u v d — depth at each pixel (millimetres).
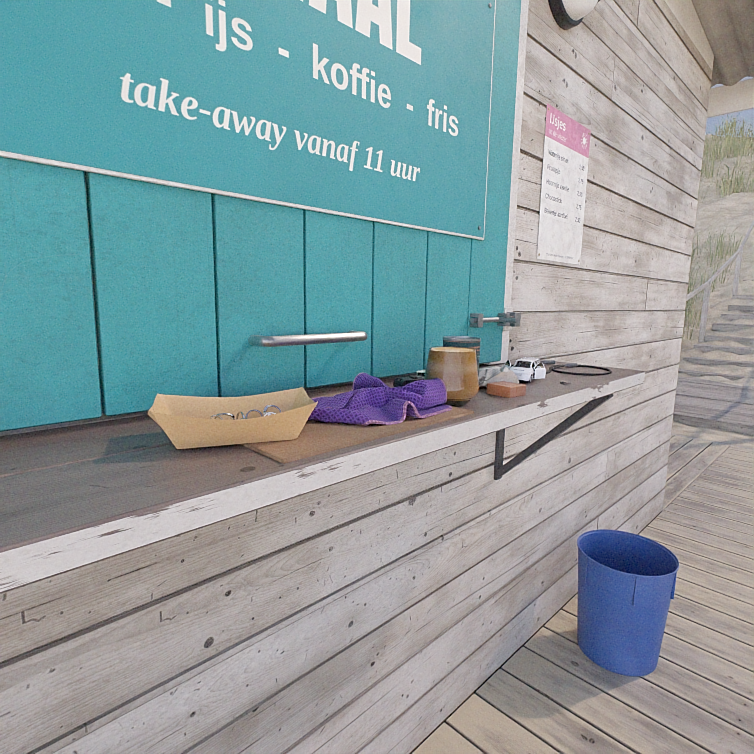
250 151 693
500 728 1334
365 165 845
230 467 477
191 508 409
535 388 944
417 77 908
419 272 988
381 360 942
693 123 2295
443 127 976
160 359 646
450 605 1308
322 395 818
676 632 1737
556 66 1356
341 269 844
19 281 530
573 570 1906
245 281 719
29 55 507
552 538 1729
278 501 472
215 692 822
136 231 606
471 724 1345
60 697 651
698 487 3120
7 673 605
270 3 687
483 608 1435
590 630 1579
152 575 719
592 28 1476
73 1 528
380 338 932
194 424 504
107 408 608
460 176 1033
